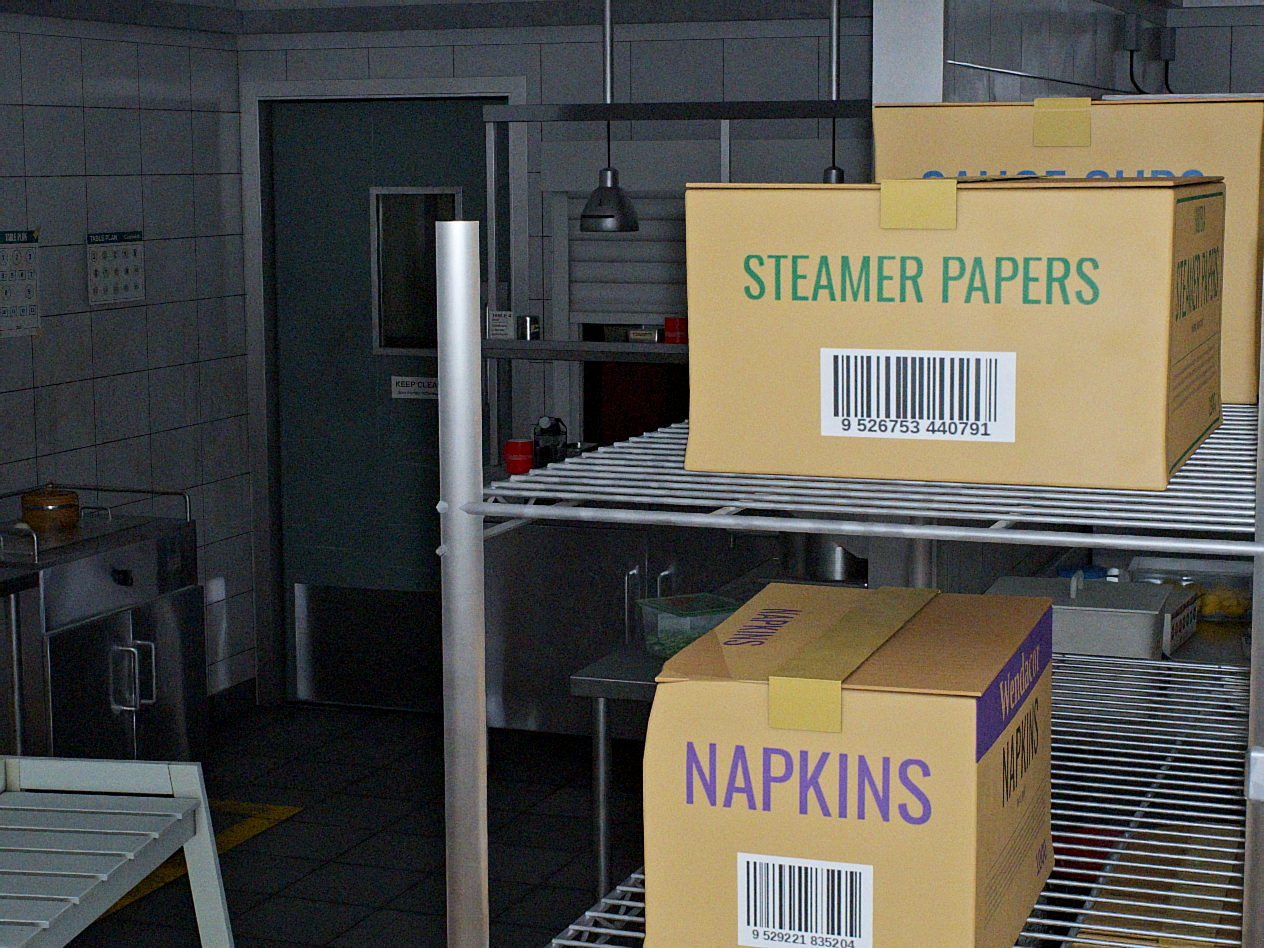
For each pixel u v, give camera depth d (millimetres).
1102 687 2265
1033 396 1369
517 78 7229
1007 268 1364
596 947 1526
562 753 7194
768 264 1412
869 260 1390
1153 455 1350
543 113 6757
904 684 1388
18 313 6505
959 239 1371
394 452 7614
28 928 2863
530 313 7320
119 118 6940
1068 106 1845
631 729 6692
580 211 7162
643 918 1578
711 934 1442
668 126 7077
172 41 7197
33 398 6591
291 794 6745
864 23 6821
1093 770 5477
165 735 6224
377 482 7650
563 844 6236
